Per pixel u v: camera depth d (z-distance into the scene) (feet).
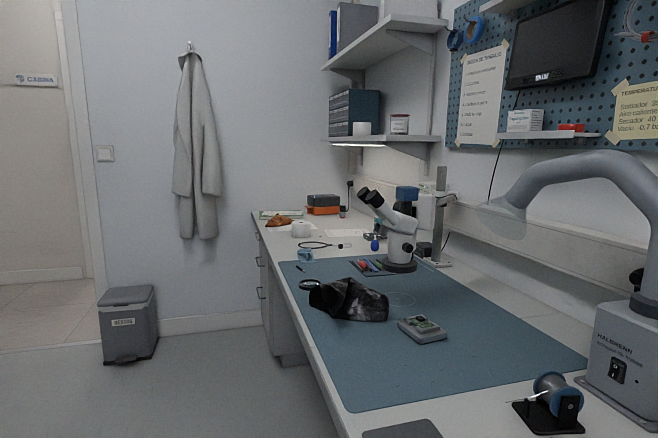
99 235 6.866
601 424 1.846
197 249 7.431
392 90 5.957
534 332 2.732
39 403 5.590
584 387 2.110
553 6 2.892
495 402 1.995
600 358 2.046
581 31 2.645
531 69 3.058
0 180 9.691
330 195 7.275
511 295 3.419
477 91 3.900
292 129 7.479
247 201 7.514
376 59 6.146
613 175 2.013
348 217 6.940
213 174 6.750
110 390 5.899
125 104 6.612
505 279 3.716
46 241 10.243
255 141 7.332
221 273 7.653
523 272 3.485
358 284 3.047
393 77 5.902
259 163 7.434
